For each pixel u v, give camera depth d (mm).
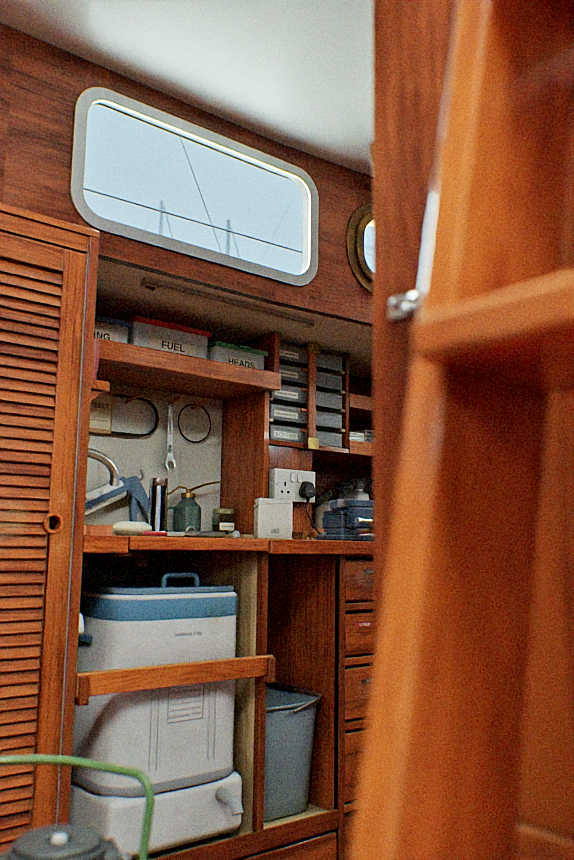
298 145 1928
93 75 1601
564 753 489
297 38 1570
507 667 366
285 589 1996
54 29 1509
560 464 513
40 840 734
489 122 403
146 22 1506
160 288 1759
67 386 1443
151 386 2115
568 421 512
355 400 2368
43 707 1353
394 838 309
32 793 1328
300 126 1854
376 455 642
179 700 1557
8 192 1459
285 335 2198
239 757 1702
